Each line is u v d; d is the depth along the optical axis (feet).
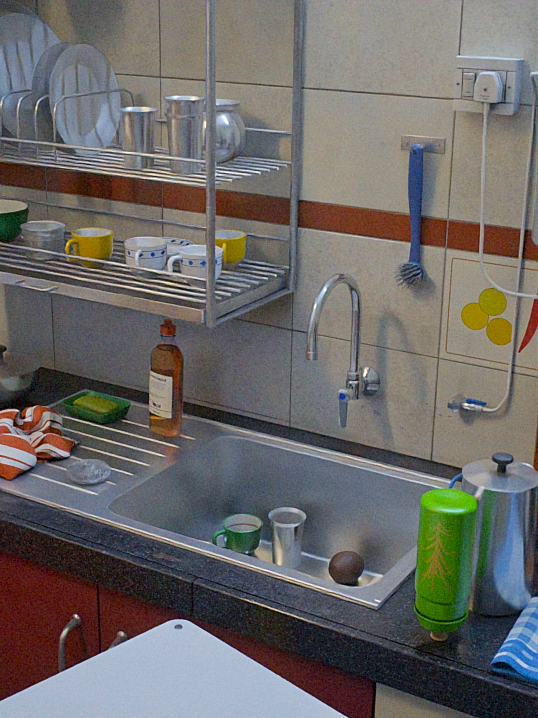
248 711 4.382
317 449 6.994
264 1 6.634
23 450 6.614
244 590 5.454
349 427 7.139
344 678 5.279
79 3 7.322
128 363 7.947
